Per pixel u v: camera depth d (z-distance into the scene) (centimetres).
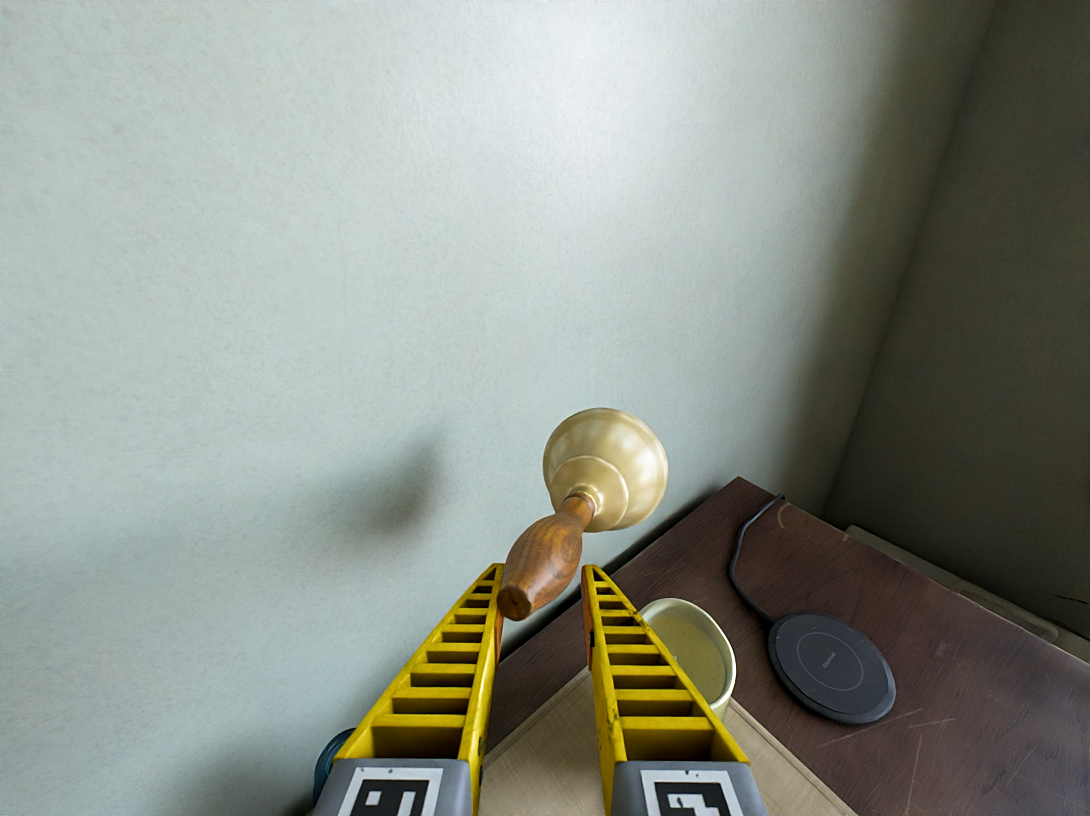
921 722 36.3
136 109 17.1
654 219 36.3
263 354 22.9
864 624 43.4
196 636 26.4
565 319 34.6
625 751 9.6
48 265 17.3
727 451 62.2
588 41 27.1
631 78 29.9
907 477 92.3
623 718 10.4
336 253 23.2
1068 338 66.4
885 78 49.8
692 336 46.1
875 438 94.3
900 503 95.5
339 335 24.8
